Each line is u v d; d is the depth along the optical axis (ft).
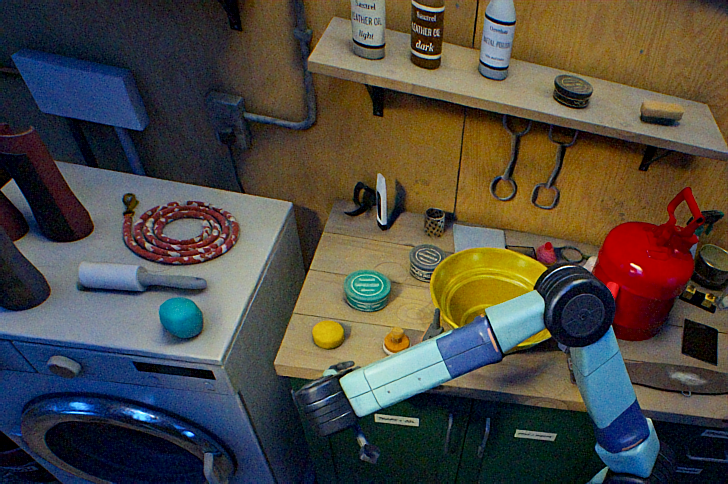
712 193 4.633
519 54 3.723
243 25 3.574
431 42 3.215
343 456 4.669
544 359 4.015
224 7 3.369
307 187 4.577
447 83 3.283
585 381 2.486
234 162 4.173
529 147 4.284
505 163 4.397
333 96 3.954
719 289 5.060
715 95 3.954
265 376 4.157
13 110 4.035
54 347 3.172
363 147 4.281
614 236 3.990
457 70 3.425
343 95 3.948
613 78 3.855
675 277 3.864
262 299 3.887
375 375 2.255
